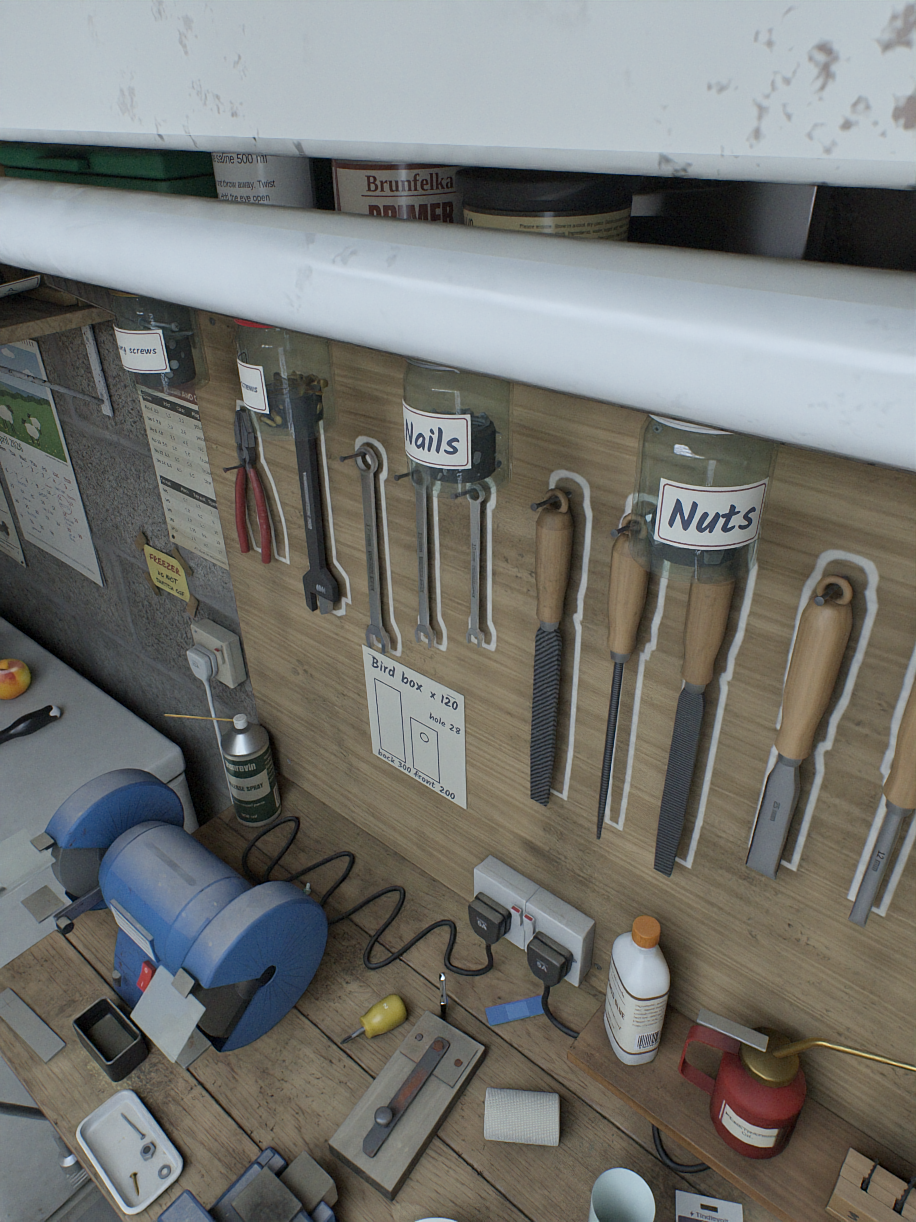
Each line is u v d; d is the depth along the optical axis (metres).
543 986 1.007
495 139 0.115
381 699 0.981
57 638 1.853
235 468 0.924
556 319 0.139
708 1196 0.819
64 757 1.412
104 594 1.561
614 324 0.132
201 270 0.194
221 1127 0.881
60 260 0.235
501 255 0.146
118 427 1.248
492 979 1.016
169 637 1.451
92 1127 0.878
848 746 0.605
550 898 0.919
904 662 0.551
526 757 0.853
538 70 0.107
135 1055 0.925
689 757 0.674
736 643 0.628
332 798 1.177
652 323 0.128
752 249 0.491
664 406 0.136
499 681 0.829
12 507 1.678
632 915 0.850
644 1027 0.784
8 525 1.733
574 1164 0.843
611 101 0.102
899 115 0.084
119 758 1.406
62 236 0.228
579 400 0.628
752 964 0.766
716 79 0.094
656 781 0.746
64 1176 1.554
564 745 0.807
